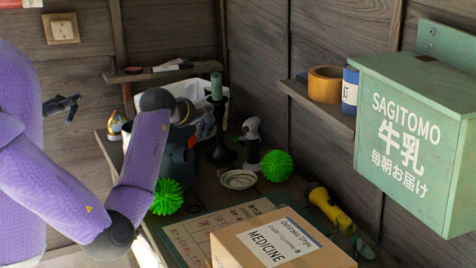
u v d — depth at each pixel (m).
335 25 1.177
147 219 1.220
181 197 1.228
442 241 1.028
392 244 1.186
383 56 0.890
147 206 0.995
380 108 0.860
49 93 1.568
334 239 1.200
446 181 0.764
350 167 1.262
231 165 1.477
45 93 1.562
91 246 0.908
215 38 1.777
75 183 0.884
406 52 0.922
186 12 1.691
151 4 1.623
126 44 1.628
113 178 1.656
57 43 1.505
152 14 1.636
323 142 1.349
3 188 0.823
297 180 1.427
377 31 1.054
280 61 1.451
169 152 1.250
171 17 1.671
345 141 1.259
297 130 1.458
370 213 1.239
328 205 1.257
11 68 0.875
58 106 1.325
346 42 1.153
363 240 1.205
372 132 0.896
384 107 0.850
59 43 1.508
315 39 1.260
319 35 1.242
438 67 0.856
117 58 1.627
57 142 1.640
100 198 1.792
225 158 1.491
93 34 1.566
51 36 1.489
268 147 1.592
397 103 0.820
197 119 1.162
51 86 1.564
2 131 0.783
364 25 1.087
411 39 0.974
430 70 0.838
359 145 0.941
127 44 1.629
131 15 1.603
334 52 1.201
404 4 0.972
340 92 1.061
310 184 1.310
